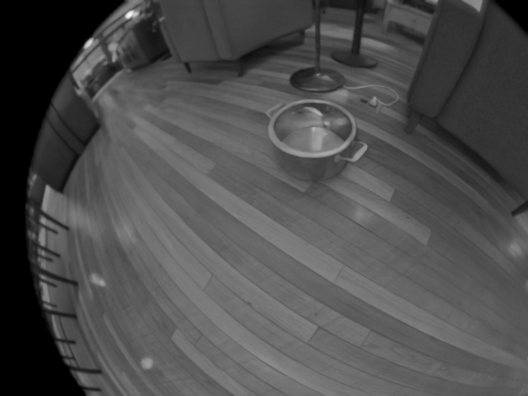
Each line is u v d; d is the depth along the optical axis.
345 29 1.247
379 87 0.764
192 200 0.554
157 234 0.513
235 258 0.488
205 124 0.686
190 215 0.535
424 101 0.437
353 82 0.774
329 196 0.547
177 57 0.748
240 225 0.521
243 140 0.635
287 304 0.446
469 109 0.350
